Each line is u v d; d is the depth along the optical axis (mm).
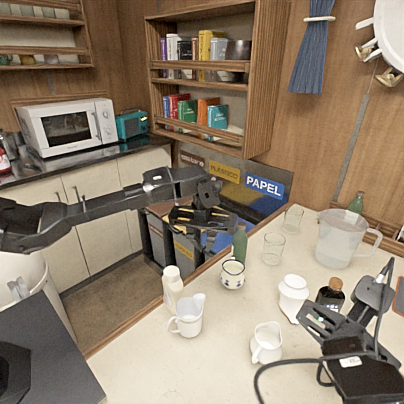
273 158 1281
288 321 697
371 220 1031
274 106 1158
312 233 1044
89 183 1456
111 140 1623
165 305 744
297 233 1044
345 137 1014
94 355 620
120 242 1772
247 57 1045
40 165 1321
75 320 1525
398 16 741
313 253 938
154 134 1843
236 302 752
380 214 1021
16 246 359
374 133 941
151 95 1459
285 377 575
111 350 630
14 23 1400
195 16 1191
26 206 422
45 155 1382
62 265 1517
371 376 259
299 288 669
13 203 406
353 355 294
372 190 1011
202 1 1261
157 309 732
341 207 1099
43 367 553
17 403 490
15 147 1377
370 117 932
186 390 553
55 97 1426
